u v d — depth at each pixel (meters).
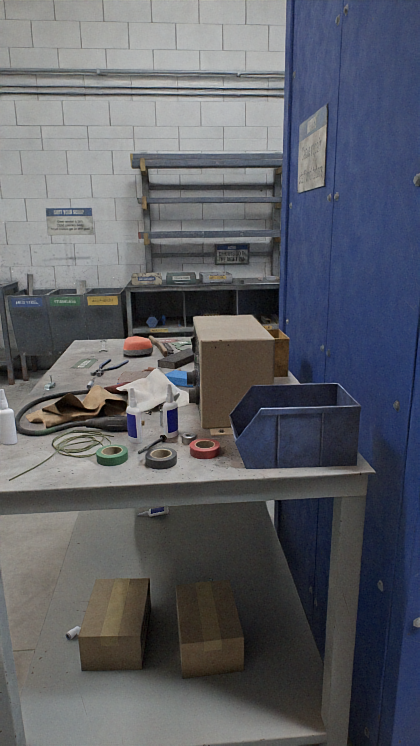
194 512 2.035
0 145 4.432
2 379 4.683
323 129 1.381
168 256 4.782
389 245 1.000
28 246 4.677
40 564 2.071
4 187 4.525
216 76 4.434
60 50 4.277
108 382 1.539
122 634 1.283
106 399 1.345
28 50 4.258
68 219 4.639
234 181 4.679
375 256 1.070
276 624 1.454
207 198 4.328
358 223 1.160
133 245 4.755
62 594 1.584
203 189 4.649
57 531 2.298
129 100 4.424
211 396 1.140
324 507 1.507
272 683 1.265
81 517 2.010
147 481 0.929
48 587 1.937
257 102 4.516
